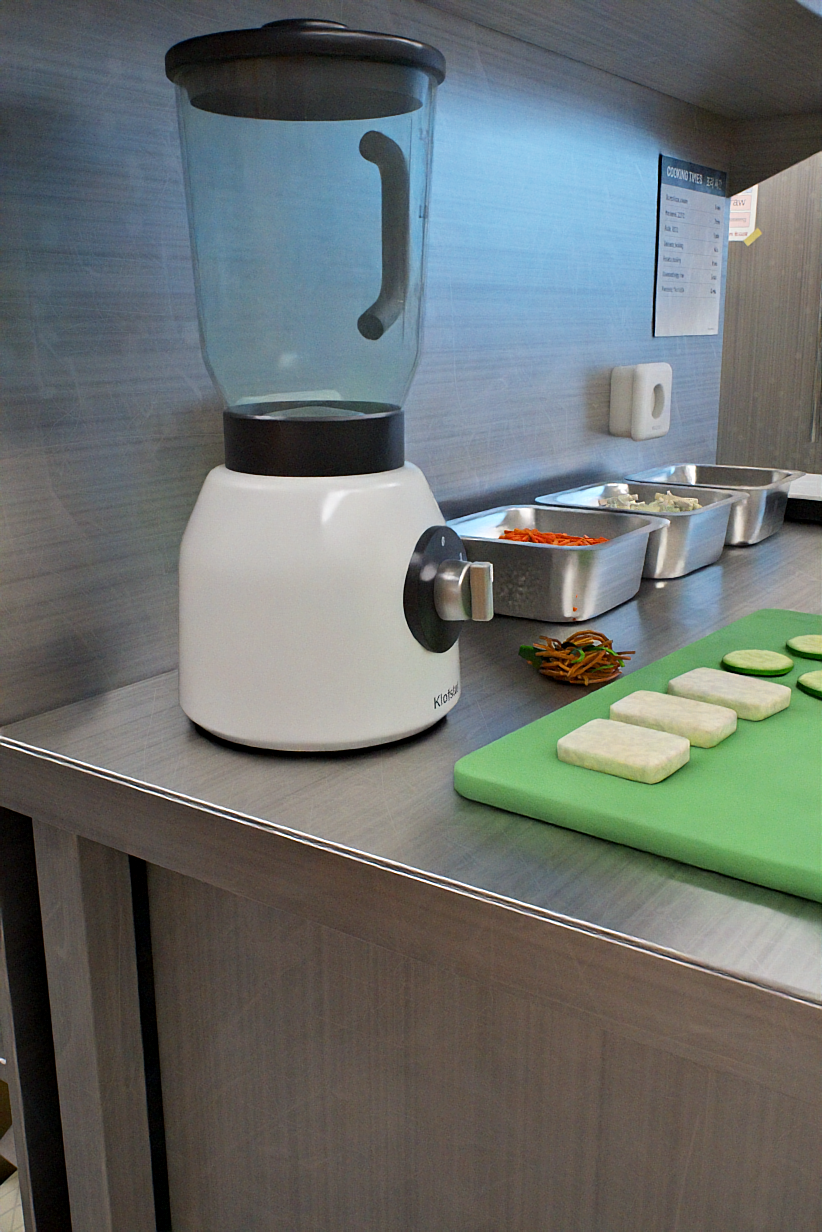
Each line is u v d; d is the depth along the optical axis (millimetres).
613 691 703
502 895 488
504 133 1048
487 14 956
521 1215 590
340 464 626
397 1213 642
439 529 646
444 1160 613
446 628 662
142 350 741
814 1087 422
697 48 1077
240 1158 713
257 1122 696
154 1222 766
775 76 1203
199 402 788
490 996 572
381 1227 652
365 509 621
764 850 493
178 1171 754
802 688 700
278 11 796
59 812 654
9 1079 745
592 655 763
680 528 1045
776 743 616
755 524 1206
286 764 630
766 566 1122
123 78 698
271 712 627
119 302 720
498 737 670
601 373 1272
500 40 1022
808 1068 422
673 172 1345
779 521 1277
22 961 730
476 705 725
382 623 625
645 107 1270
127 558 755
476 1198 605
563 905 479
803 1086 424
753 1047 433
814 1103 423
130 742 663
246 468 636
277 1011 665
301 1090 667
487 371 1081
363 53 556
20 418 674
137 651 774
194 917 690
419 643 643
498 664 810
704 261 1455
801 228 2477
